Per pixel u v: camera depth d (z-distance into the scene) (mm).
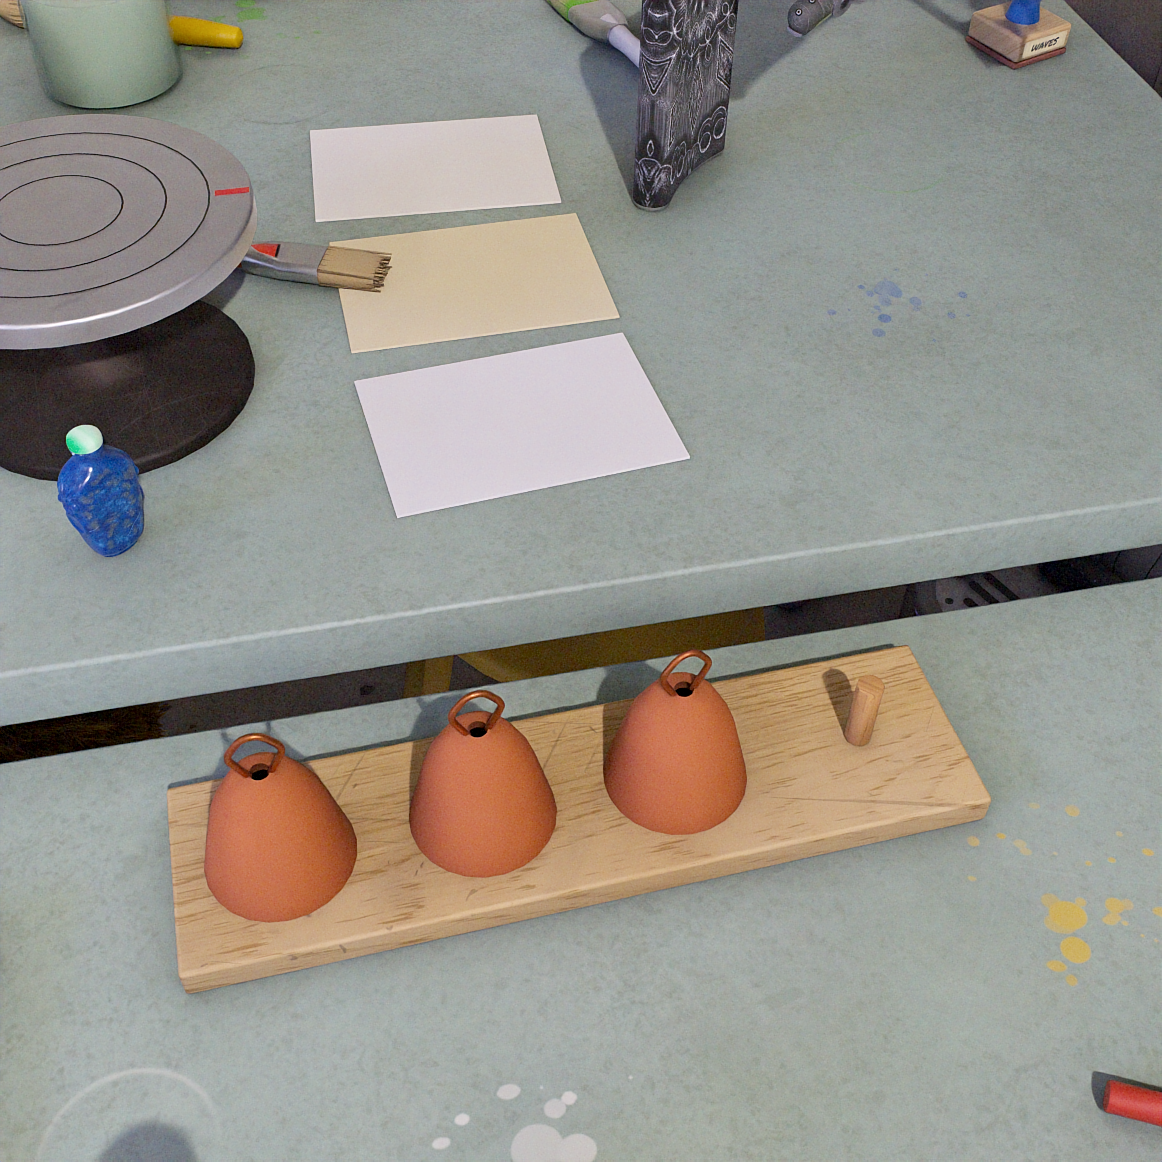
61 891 578
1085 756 632
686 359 751
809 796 596
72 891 578
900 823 591
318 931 549
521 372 739
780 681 638
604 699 650
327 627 620
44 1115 515
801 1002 549
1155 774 625
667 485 684
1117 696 656
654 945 565
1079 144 910
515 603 635
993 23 978
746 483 686
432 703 647
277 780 530
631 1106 520
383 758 606
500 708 539
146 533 657
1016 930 572
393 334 760
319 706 1684
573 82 957
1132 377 746
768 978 556
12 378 705
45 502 670
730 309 783
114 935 565
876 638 678
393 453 694
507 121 916
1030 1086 527
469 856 561
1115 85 964
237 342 740
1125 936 570
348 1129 513
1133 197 867
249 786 527
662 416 716
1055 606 694
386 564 645
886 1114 519
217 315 756
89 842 594
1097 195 868
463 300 782
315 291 789
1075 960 562
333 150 889
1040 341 766
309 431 707
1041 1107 522
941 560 679
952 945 567
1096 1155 510
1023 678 662
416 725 638
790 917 574
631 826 584
